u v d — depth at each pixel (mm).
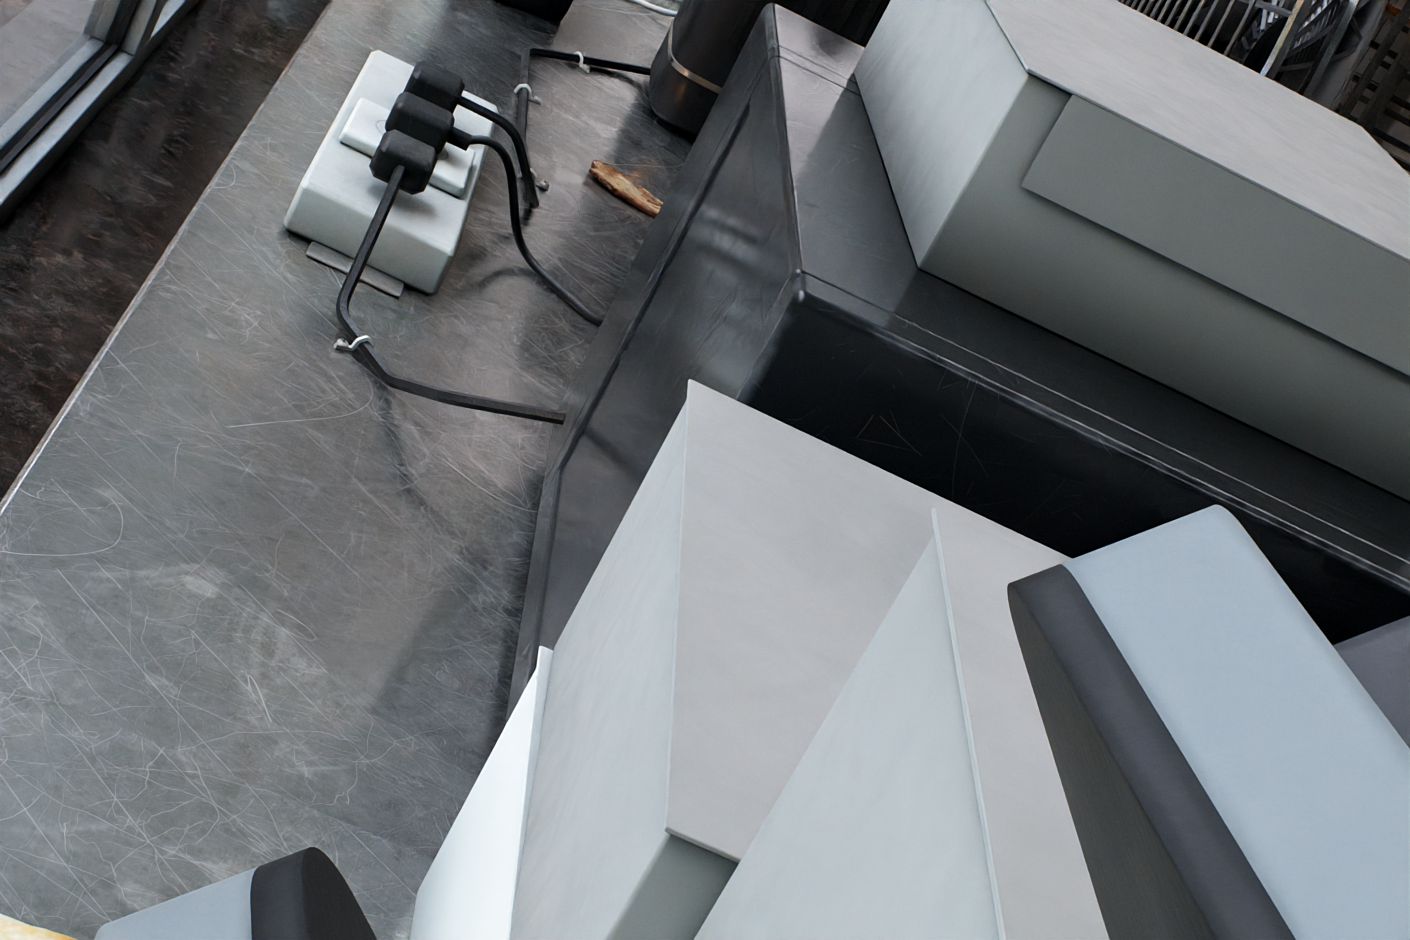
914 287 896
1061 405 853
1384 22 10152
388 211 1394
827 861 427
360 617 1076
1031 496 854
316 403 1247
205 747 931
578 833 636
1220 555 69
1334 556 862
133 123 2901
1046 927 333
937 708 406
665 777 565
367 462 1215
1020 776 372
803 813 456
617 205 1787
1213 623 67
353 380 1294
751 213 1002
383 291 1424
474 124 1674
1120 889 74
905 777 405
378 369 1309
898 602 459
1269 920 57
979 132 918
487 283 1517
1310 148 1051
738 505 713
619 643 704
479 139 1545
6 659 919
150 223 2662
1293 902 57
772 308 854
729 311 948
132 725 921
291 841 850
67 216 2573
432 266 1440
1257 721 63
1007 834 352
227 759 931
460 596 1138
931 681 416
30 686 911
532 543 1224
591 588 801
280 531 1110
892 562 731
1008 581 442
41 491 1040
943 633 422
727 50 1996
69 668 934
